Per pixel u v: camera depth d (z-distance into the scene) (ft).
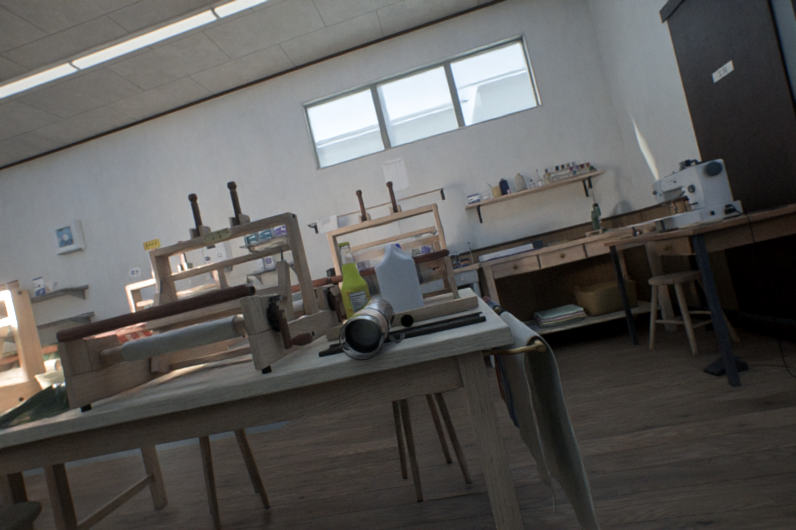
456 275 10.208
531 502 4.413
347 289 2.957
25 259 14.844
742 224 5.999
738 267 8.003
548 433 3.240
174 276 3.607
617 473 4.558
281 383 2.288
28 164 14.733
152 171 13.972
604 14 10.986
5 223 14.940
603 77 11.700
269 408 2.517
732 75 7.049
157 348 2.707
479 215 12.314
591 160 11.802
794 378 5.813
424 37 12.455
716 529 3.461
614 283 11.135
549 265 9.868
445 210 12.478
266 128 13.301
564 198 11.941
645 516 3.796
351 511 5.102
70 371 2.580
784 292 7.058
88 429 2.492
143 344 2.725
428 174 12.532
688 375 6.774
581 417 6.186
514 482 4.879
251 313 2.381
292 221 3.424
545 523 4.026
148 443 2.654
